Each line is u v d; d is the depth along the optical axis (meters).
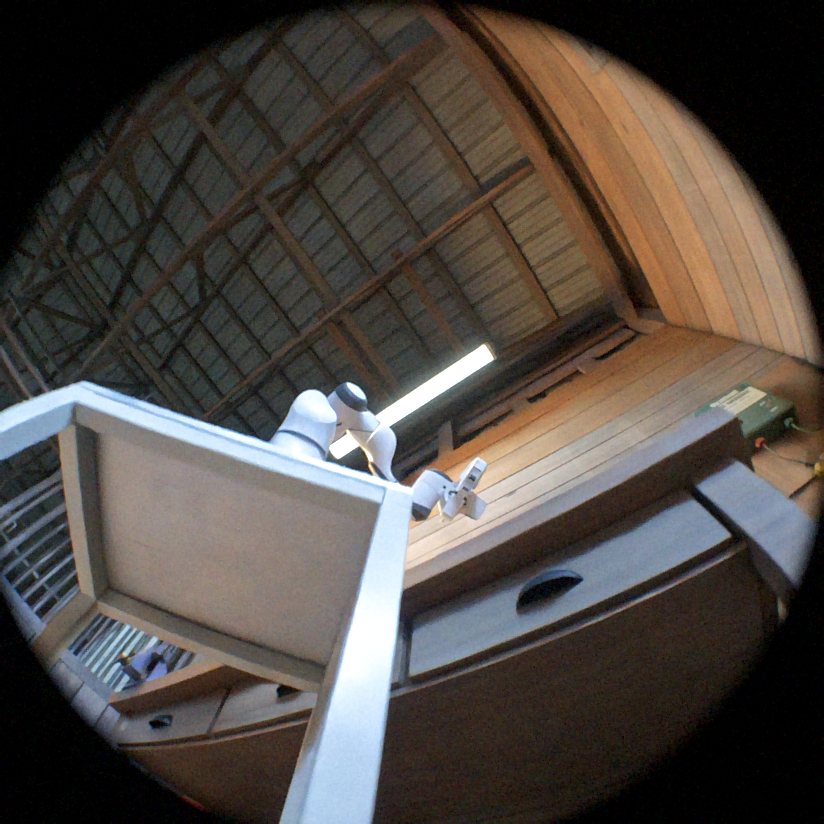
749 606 0.417
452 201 3.171
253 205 3.169
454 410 4.033
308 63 2.911
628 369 2.057
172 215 4.216
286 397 5.069
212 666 0.791
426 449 3.444
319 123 2.620
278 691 0.660
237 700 0.721
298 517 0.461
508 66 2.200
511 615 0.517
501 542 0.576
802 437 0.950
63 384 5.800
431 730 0.558
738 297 1.420
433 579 0.612
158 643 2.082
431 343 3.931
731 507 0.414
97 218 4.670
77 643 1.686
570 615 0.459
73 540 0.483
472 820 0.724
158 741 0.737
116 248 4.800
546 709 0.515
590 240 2.532
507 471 1.978
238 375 5.127
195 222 4.160
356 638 0.247
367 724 0.196
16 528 6.028
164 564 0.519
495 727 0.541
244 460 0.402
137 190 3.518
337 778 0.166
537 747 0.557
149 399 6.075
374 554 0.327
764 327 1.352
